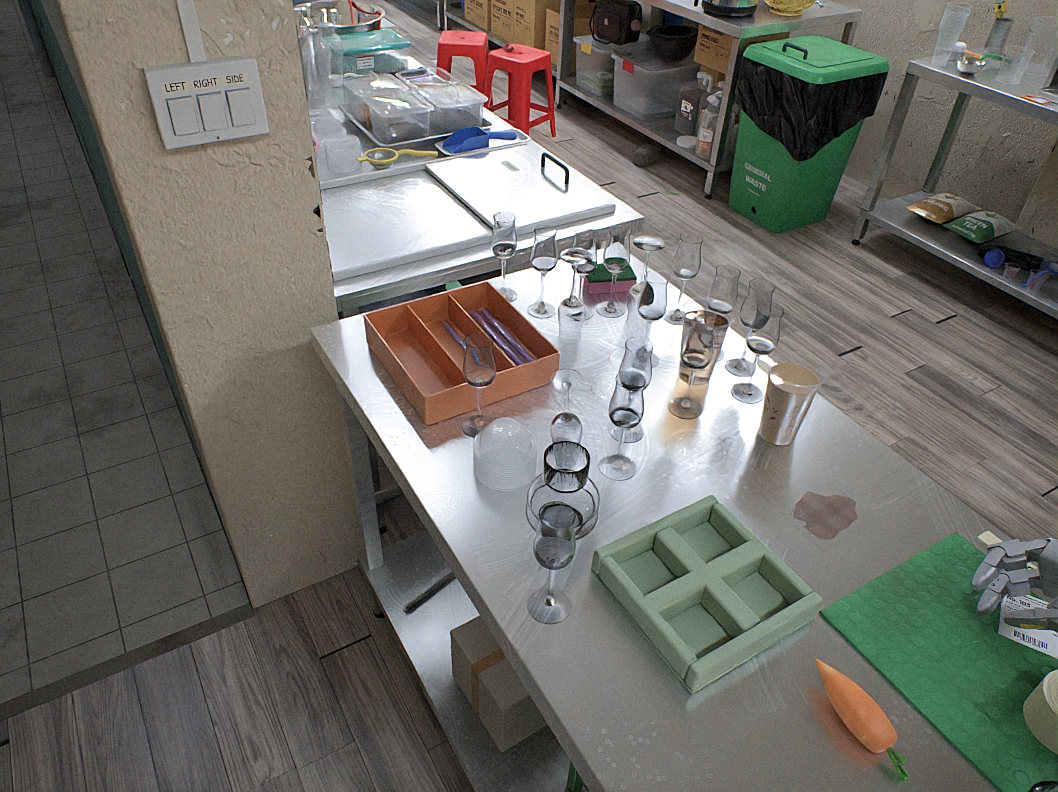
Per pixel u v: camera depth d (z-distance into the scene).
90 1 1.083
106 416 2.500
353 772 1.661
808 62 3.185
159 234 1.313
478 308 1.489
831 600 1.003
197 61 1.184
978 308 3.174
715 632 0.956
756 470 1.182
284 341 1.559
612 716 0.872
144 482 2.285
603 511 1.108
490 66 4.142
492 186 2.020
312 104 2.478
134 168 1.235
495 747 1.510
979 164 3.535
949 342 2.979
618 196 3.867
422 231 1.854
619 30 4.298
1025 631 0.970
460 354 1.377
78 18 1.088
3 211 3.537
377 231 1.847
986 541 1.088
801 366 1.199
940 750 0.855
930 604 0.998
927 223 3.372
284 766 1.666
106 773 1.643
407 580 1.805
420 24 6.137
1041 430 2.599
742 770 0.831
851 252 3.503
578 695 0.891
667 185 3.986
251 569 1.878
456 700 1.582
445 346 1.394
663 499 1.130
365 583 2.036
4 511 2.183
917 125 3.736
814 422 1.272
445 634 1.699
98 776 1.638
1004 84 2.869
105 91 1.154
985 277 3.063
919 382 2.779
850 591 1.015
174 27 1.153
